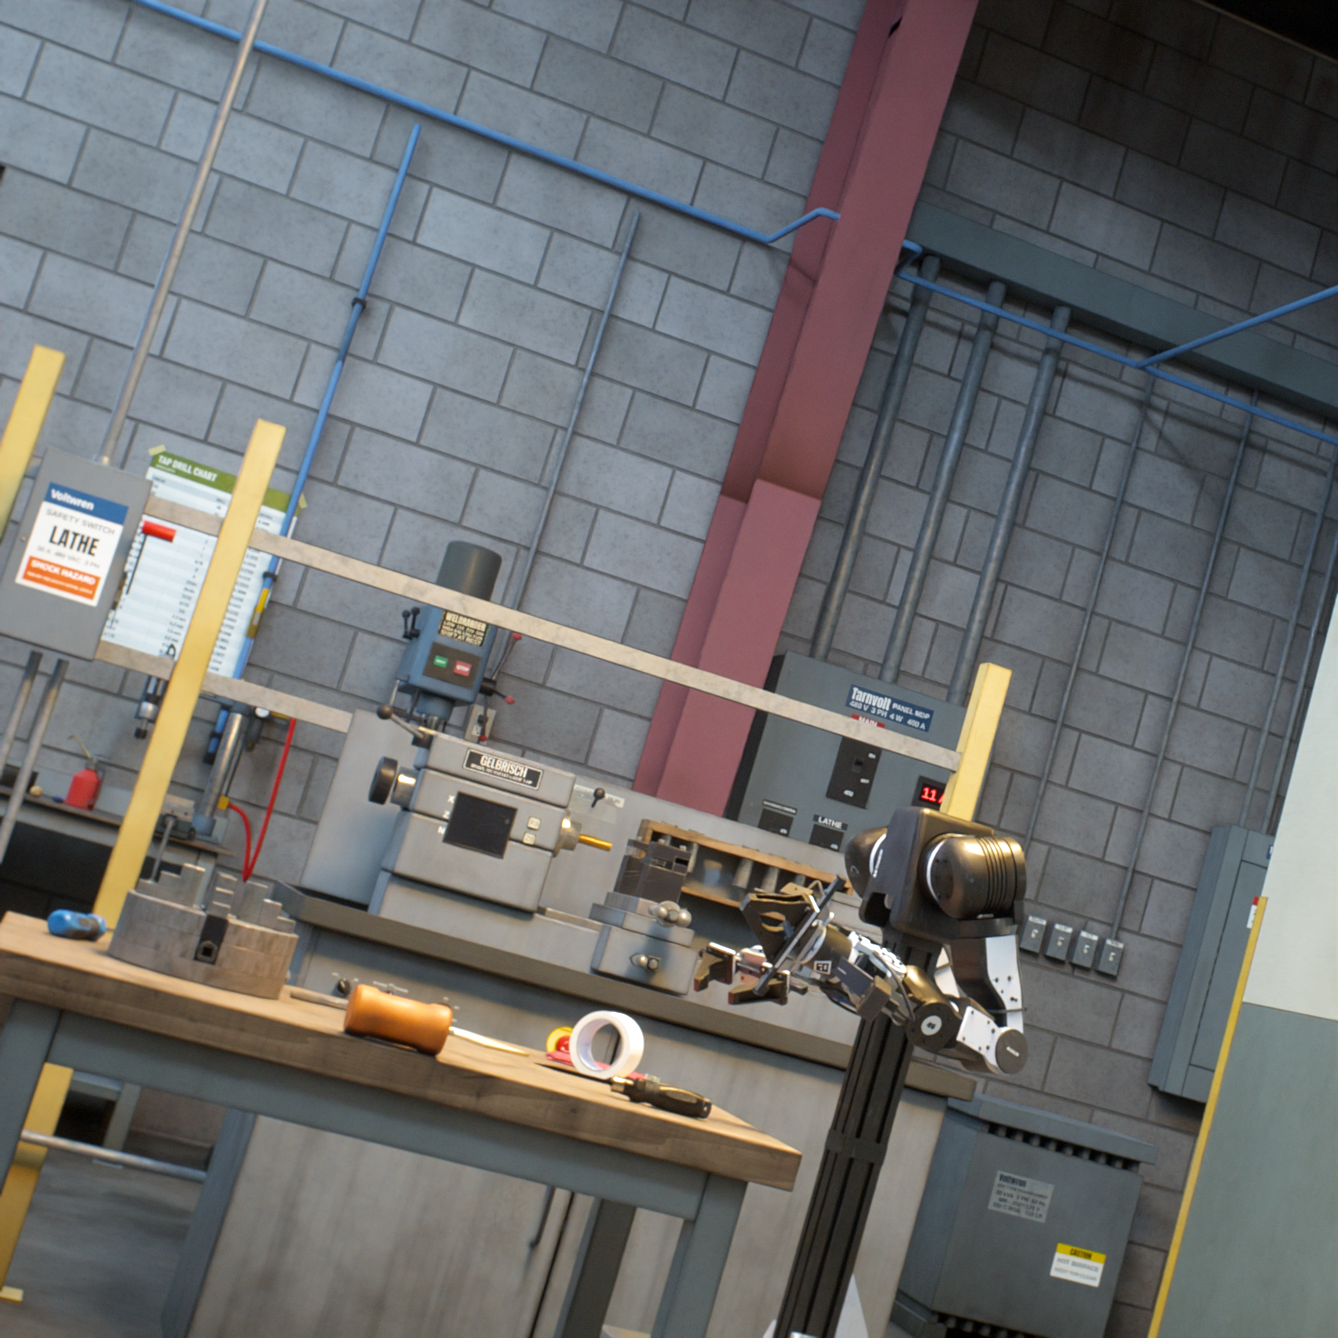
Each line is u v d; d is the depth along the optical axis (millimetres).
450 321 7689
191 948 2693
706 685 5136
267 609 7439
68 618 4584
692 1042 4443
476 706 7593
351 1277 4210
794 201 8110
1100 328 8452
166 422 7371
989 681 5345
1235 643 8571
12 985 2450
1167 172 8597
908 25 7626
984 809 8205
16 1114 2480
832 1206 3117
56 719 7209
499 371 7732
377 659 7542
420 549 7610
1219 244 8654
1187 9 8666
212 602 4789
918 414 8214
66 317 7290
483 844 4497
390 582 4923
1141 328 8356
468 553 7163
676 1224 4412
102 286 7332
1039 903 8256
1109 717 8385
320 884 4749
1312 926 6041
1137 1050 8343
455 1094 2594
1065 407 8402
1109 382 8467
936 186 8289
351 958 4258
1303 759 6367
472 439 7688
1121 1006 8334
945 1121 7852
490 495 7696
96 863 7221
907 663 8143
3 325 7228
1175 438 8542
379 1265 4227
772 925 5058
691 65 8015
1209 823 8491
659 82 7975
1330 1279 5456
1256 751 8519
